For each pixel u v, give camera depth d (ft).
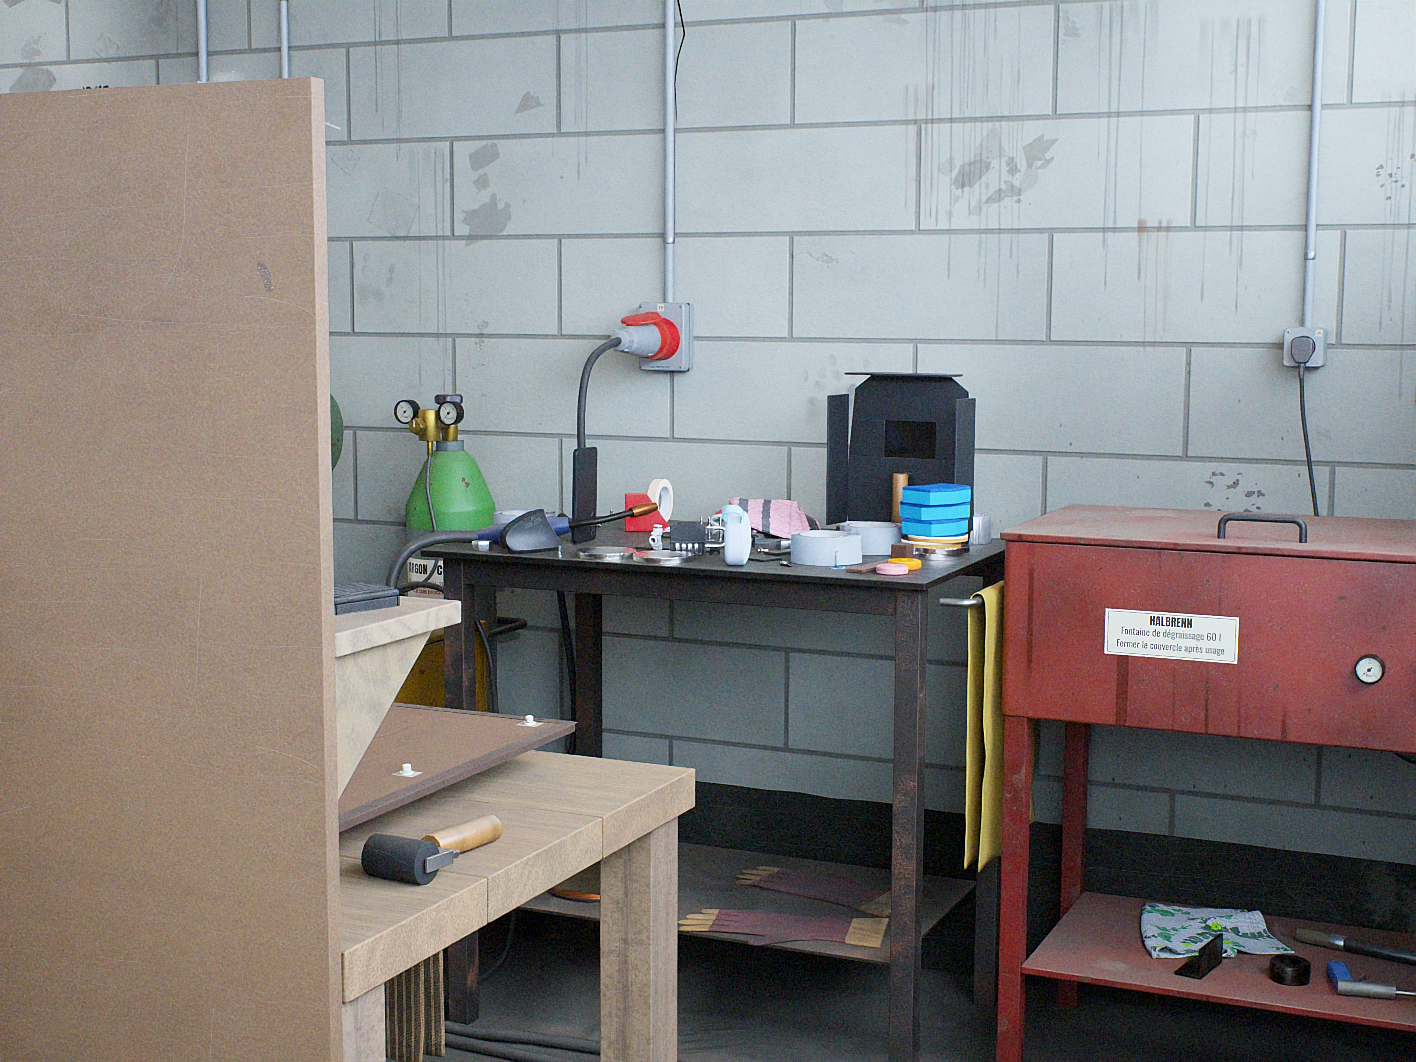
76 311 4.597
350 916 4.819
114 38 13.888
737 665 12.376
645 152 12.247
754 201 11.976
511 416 12.867
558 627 12.896
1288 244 10.687
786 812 12.345
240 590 4.486
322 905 4.488
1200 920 10.682
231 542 4.482
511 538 10.499
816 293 11.873
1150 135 10.933
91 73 14.009
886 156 11.591
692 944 12.510
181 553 4.546
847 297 11.792
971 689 9.917
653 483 11.920
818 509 12.025
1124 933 10.632
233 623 4.505
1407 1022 9.328
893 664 11.932
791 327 11.966
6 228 4.659
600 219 12.431
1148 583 9.564
